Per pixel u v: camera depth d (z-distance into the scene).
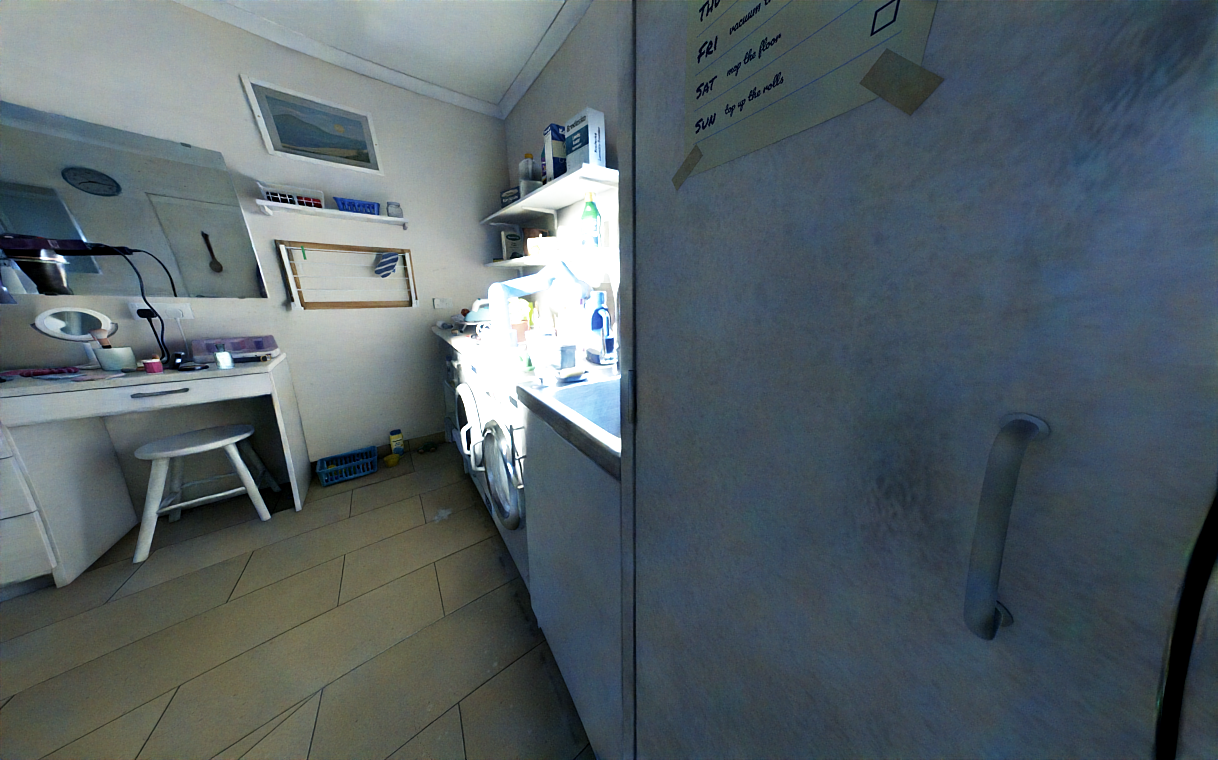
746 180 0.349
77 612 1.507
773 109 0.320
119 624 1.431
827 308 0.302
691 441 0.461
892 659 0.305
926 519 0.269
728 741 0.484
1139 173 0.193
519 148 2.402
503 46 1.897
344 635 1.272
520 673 1.119
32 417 1.501
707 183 0.388
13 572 1.563
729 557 0.434
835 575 0.330
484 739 0.987
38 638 1.435
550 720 1.012
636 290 0.516
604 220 1.683
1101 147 0.199
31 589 1.629
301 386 2.164
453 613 1.315
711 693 0.498
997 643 0.255
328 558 1.604
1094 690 0.231
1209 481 0.193
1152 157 0.191
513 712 1.032
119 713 1.171
